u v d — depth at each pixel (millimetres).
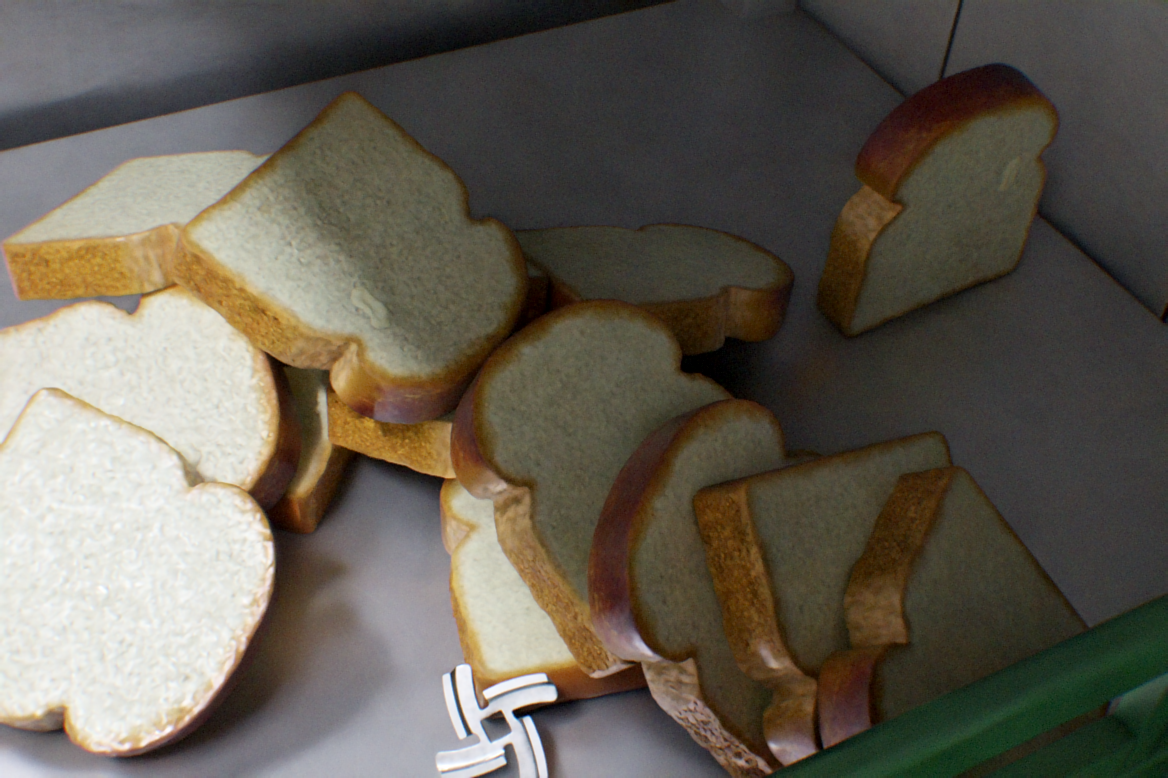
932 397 681
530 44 881
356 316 549
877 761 312
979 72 660
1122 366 704
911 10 869
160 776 521
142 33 793
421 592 585
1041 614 526
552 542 508
